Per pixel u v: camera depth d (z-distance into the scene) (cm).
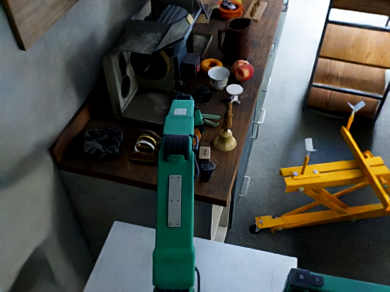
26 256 134.6
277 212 230.5
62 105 137.8
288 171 190.2
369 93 264.4
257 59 181.2
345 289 61.7
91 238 174.9
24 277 136.0
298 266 207.2
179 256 86.8
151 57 141.5
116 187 139.6
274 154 262.0
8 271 126.3
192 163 90.8
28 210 130.4
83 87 149.4
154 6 168.0
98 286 114.6
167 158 90.5
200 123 134.5
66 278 167.4
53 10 118.5
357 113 279.5
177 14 155.6
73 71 140.4
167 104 159.4
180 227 88.3
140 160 137.9
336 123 281.9
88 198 150.6
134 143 145.1
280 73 323.6
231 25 173.8
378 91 265.9
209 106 158.9
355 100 289.2
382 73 279.7
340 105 285.6
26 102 118.3
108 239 125.1
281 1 219.5
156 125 150.4
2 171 113.9
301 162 256.9
